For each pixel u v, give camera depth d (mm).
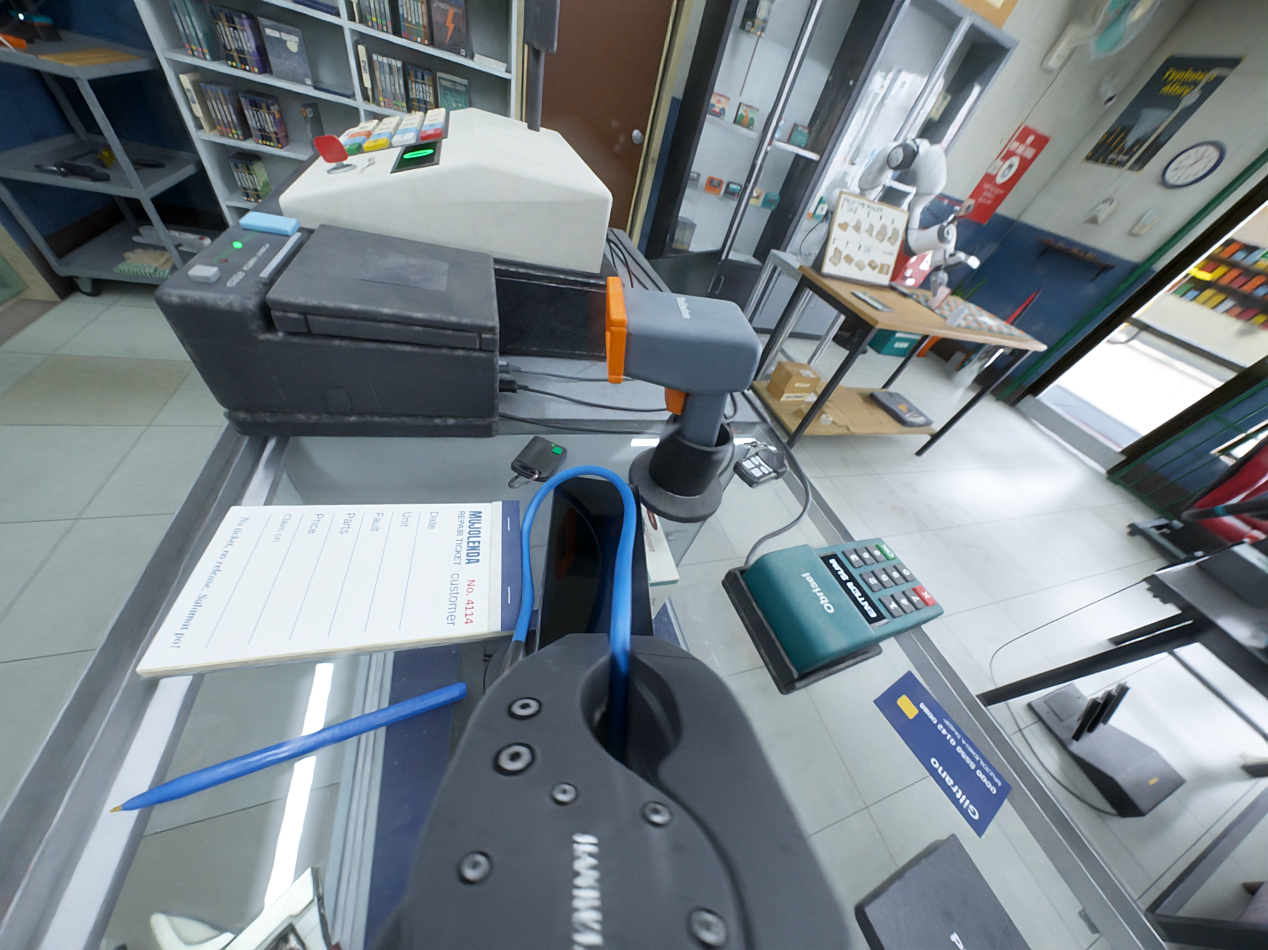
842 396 2412
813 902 55
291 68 1659
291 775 840
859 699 1278
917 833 1055
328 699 943
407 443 396
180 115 1716
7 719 796
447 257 348
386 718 206
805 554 296
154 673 198
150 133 1799
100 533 1067
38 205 1542
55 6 1511
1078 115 2955
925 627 1555
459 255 358
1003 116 2807
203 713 873
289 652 215
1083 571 2089
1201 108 2604
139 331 1607
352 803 512
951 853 222
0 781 740
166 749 203
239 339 255
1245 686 1780
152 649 201
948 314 1895
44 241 1509
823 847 983
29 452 1168
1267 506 975
